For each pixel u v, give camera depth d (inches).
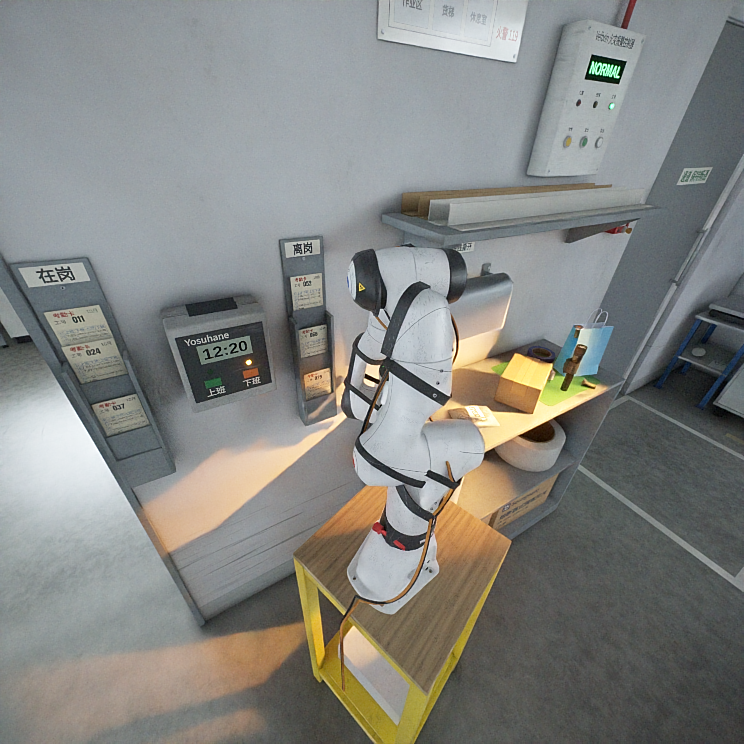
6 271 24.53
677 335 108.94
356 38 28.45
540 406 50.48
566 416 67.59
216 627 56.64
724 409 103.63
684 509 78.26
